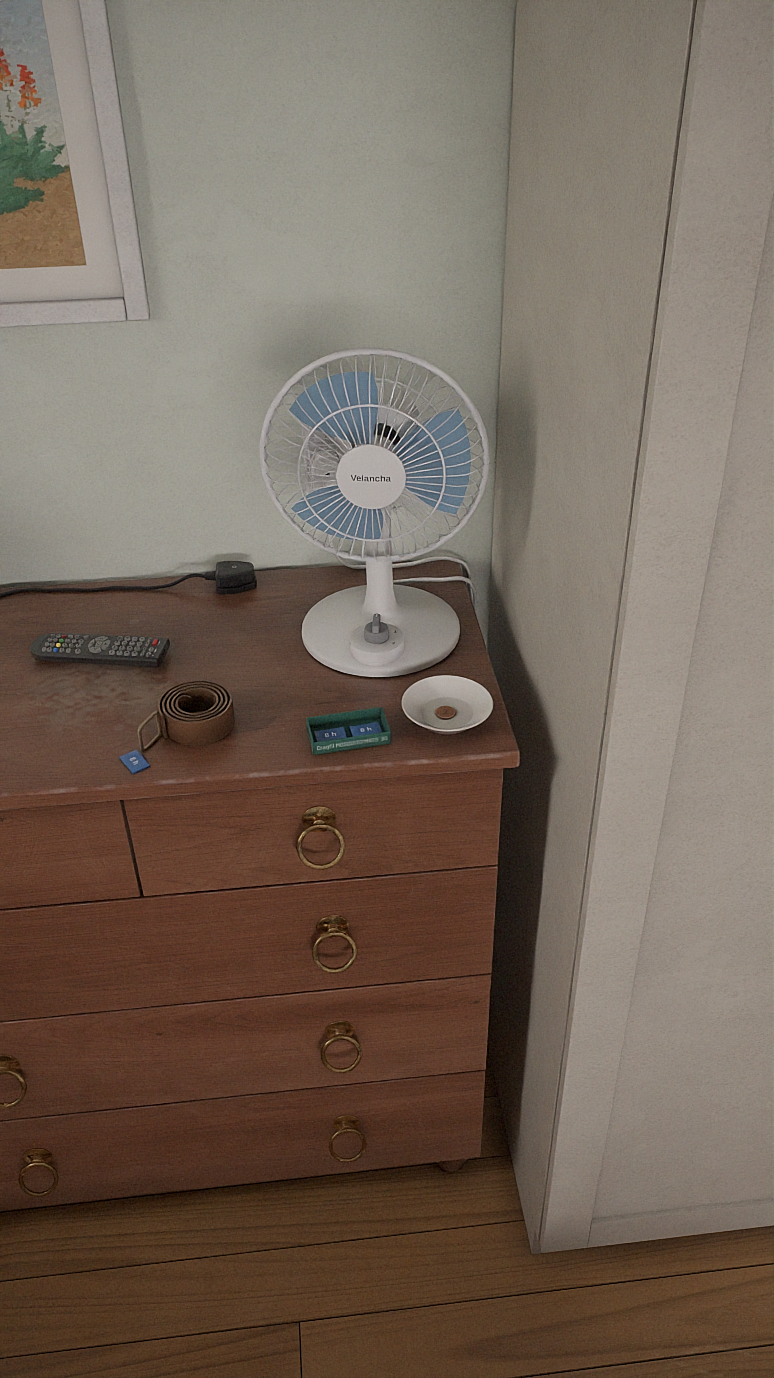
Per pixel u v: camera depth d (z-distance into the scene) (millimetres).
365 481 1258
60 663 1430
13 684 1394
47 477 1511
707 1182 1629
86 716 1339
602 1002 1335
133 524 1567
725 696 1085
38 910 1354
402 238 1379
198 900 1375
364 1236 1790
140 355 1428
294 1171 1753
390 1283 1729
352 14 1233
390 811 1323
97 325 1400
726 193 797
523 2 1201
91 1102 1590
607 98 936
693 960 1320
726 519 966
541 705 1380
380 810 1320
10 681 1399
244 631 1486
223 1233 1797
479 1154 1784
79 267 1351
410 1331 1672
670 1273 1736
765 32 738
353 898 1403
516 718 1550
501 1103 1961
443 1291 1719
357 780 1288
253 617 1514
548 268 1180
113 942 1402
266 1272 1745
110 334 1408
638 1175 1595
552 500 1240
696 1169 1603
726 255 823
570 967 1328
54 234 1326
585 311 1051
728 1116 1530
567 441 1155
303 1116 1668
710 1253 1761
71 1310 1703
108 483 1526
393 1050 1598
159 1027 1509
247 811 1298
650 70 829
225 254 1367
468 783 1310
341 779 1266
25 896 1338
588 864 1211
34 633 1488
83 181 1296
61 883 1332
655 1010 1370
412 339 1455
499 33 1260
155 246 1353
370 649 1382
